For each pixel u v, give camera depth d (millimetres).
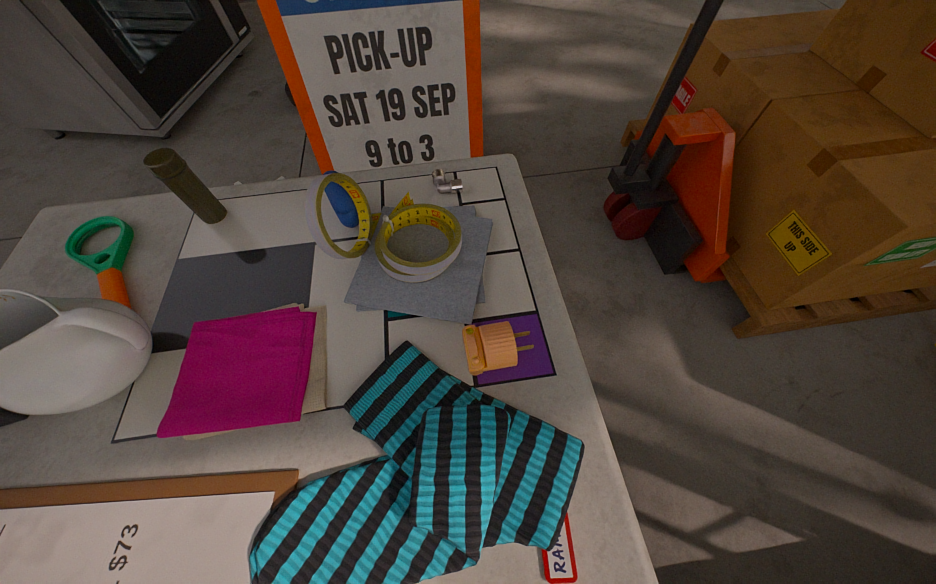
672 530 834
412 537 231
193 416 267
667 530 834
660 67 1911
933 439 923
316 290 342
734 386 1007
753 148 987
